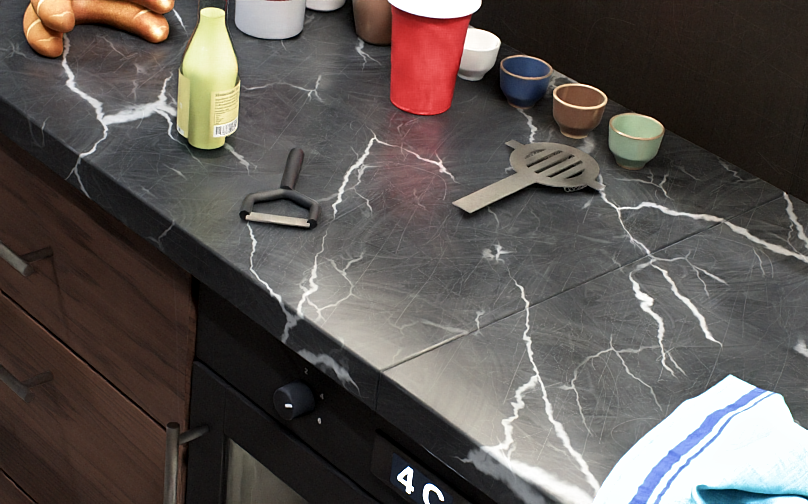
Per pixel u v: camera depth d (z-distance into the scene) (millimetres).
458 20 1750
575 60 1906
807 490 1297
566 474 1331
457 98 1848
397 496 1476
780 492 1298
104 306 1735
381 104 1819
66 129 1707
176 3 1979
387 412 1426
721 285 1583
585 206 1681
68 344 1812
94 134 1704
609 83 1879
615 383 1438
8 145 1786
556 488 1315
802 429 1308
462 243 1600
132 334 1711
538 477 1324
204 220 1590
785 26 1691
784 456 1290
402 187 1676
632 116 1765
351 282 1527
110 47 1868
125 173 1647
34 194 1775
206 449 1674
